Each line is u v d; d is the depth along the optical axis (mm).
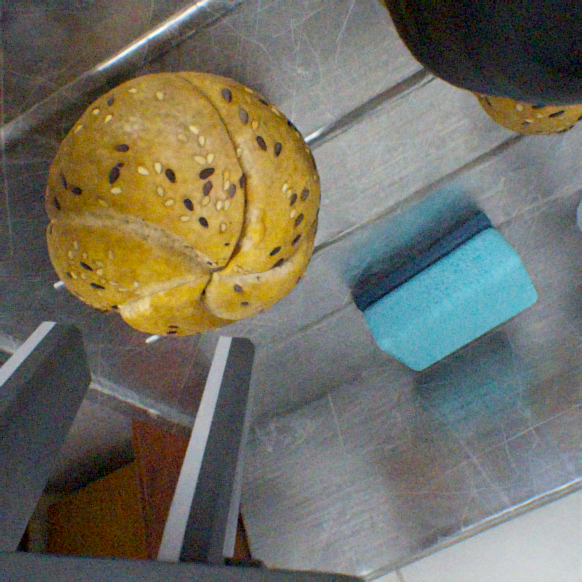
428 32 65
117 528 2080
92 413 1970
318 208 170
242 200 142
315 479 362
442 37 64
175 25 145
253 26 154
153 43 146
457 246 274
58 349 108
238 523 384
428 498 326
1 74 142
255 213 149
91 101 156
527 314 360
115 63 148
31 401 95
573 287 357
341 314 303
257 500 371
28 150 161
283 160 146
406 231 263
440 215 261
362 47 172
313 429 381
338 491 351
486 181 252
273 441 389
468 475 324
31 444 97
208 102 133
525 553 312
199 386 319
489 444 328
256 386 346
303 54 167
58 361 106
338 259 262
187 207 135
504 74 65
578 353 334
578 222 304
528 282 270
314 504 353
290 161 148
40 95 149
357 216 240
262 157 141
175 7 143
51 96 150
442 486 327
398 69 183
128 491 2147
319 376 367
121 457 2370
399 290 281
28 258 195
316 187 162
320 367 356
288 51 164
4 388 94
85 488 2243
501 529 323
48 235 153
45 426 102
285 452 381
